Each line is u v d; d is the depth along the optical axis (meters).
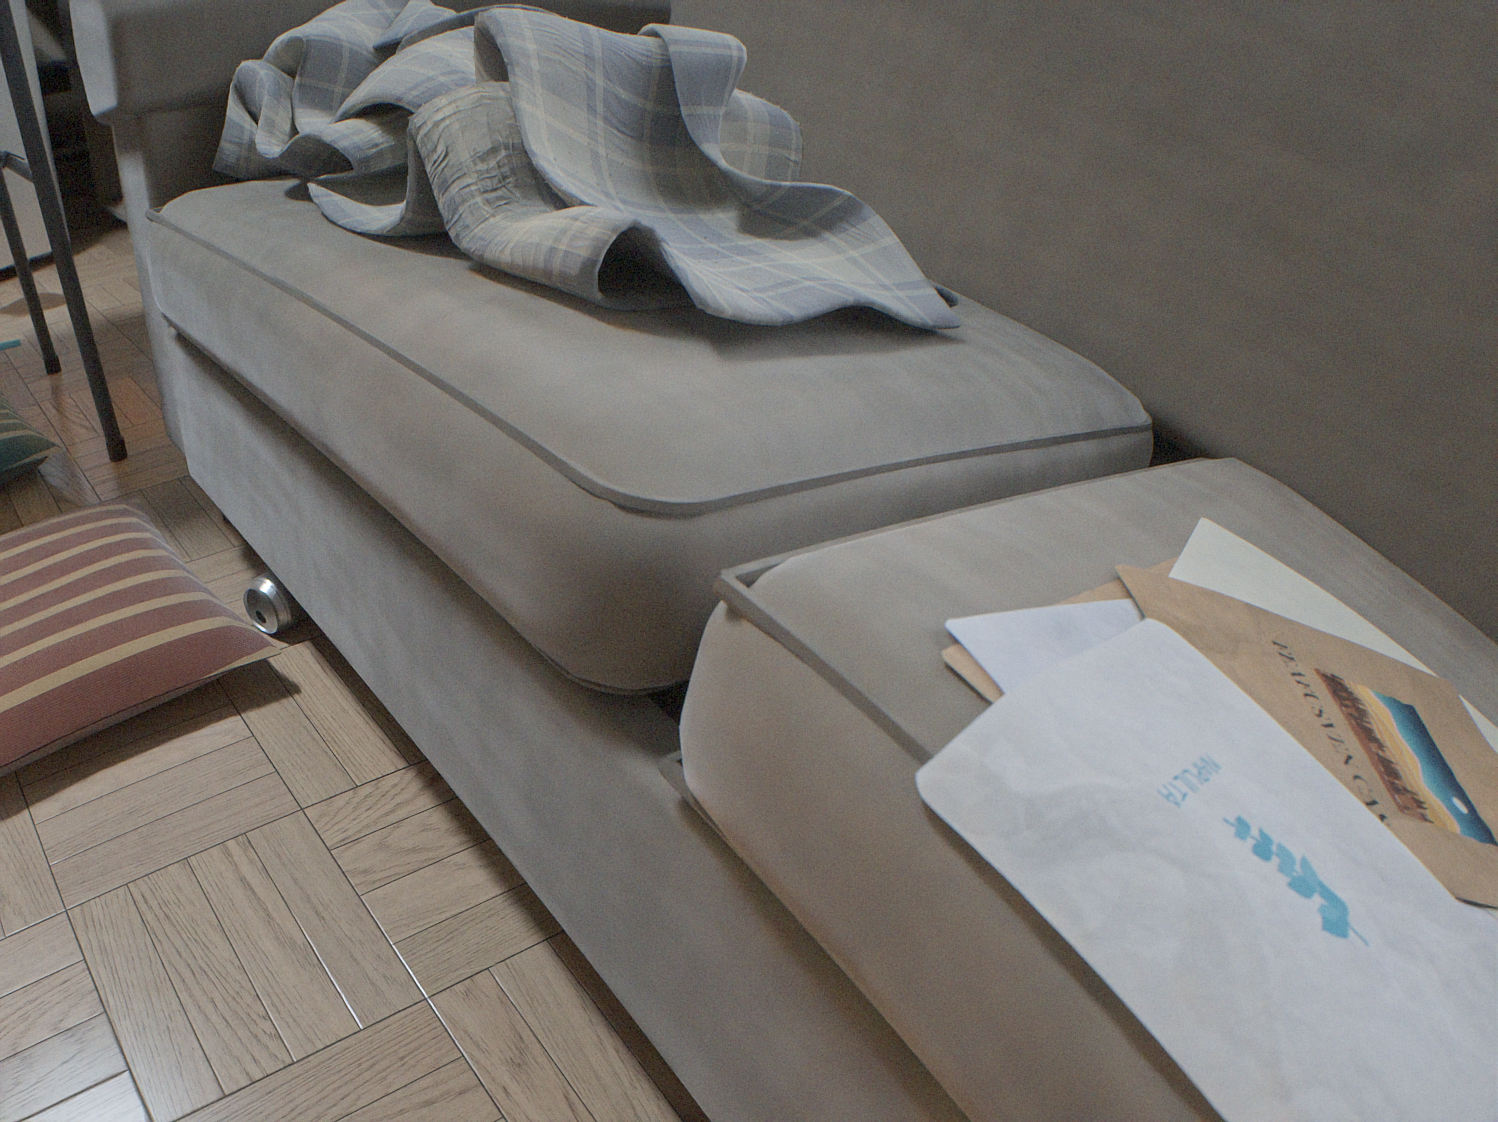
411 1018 0.675
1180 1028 0.211
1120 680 0.261
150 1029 0.665
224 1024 0.669
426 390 0.422
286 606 0.889
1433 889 0.215
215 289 0.576
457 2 0.627
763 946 0.402
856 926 0.312
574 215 0.398
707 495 0.353
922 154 0.586
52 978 0.688
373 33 0.586
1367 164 0.325
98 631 0.793
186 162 0.668
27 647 0.779
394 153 0.528
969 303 0.535
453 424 0.410
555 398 0.377
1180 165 0.428
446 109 0.420
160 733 0.841
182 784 0.804
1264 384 0.453
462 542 0.443
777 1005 0.411
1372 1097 0.182
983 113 0.526
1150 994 0.217
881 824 0.283
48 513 1.086
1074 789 0.239
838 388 0.395
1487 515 0.358
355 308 0.467
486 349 0.408
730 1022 0.455
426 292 0.450
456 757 0.624
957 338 0.466
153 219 0.655
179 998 0.681
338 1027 0.670
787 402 0.381
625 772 0.445
